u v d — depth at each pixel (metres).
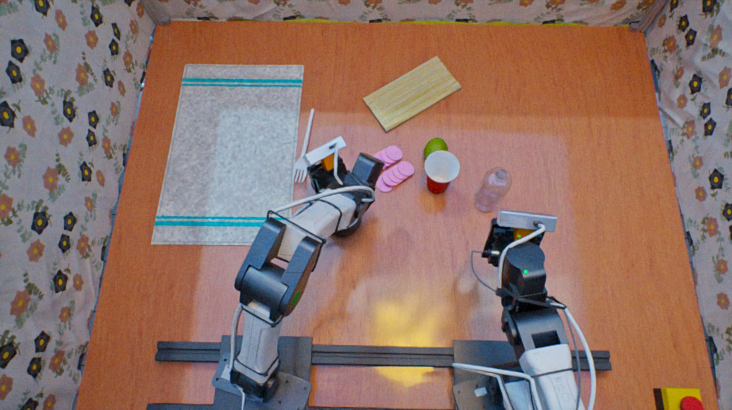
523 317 0.737
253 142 1.254
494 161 1.238
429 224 1.182
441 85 1.304
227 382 1.009
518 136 1.261
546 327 0.723
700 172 1.116
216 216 1.187
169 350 1.053
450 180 1.102
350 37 1.368
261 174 1.224
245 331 0.800
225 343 1.045
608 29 1.374
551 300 0.765
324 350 1.045
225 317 1.109
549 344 0.726
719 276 1.050
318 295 1.125
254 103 1.293
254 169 1.228
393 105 1.284
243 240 1.166
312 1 1.326
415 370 1.069
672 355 1.077
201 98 1.299
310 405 1.046
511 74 1.325
